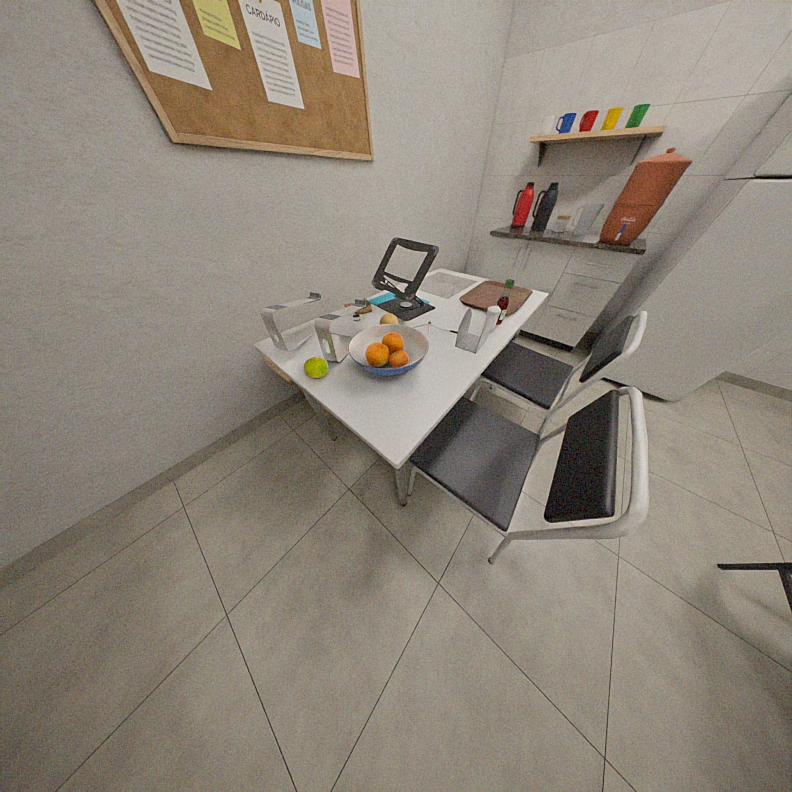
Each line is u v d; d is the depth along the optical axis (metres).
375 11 0.865
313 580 0.836
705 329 1.201
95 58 0.517
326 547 0.911
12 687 0.653
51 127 0.515
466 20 1.167
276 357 0.692
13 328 0.594
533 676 0.679
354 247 1.284
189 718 0.619
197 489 1.076
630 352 0.638
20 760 0.572
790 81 1.011
